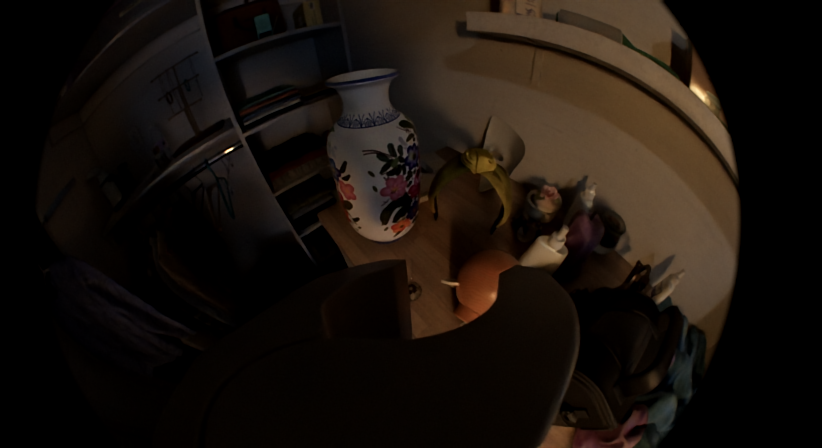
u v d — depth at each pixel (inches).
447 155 22.78
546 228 14.45
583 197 11.58
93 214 10.81
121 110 13.14
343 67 30.63
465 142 21.87
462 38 14.13
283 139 42.61
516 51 11.33
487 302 8.58
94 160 11.01
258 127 26.85
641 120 5.87
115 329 8.03
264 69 30.63
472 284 9.15
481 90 16.44
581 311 6.66
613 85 6.57
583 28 4.55
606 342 3.92
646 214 7.98
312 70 36.86
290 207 41.35
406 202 11.66
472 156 10.81
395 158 9.41
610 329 4.24
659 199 6.50
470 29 9.27
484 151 10.79
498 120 16.75
